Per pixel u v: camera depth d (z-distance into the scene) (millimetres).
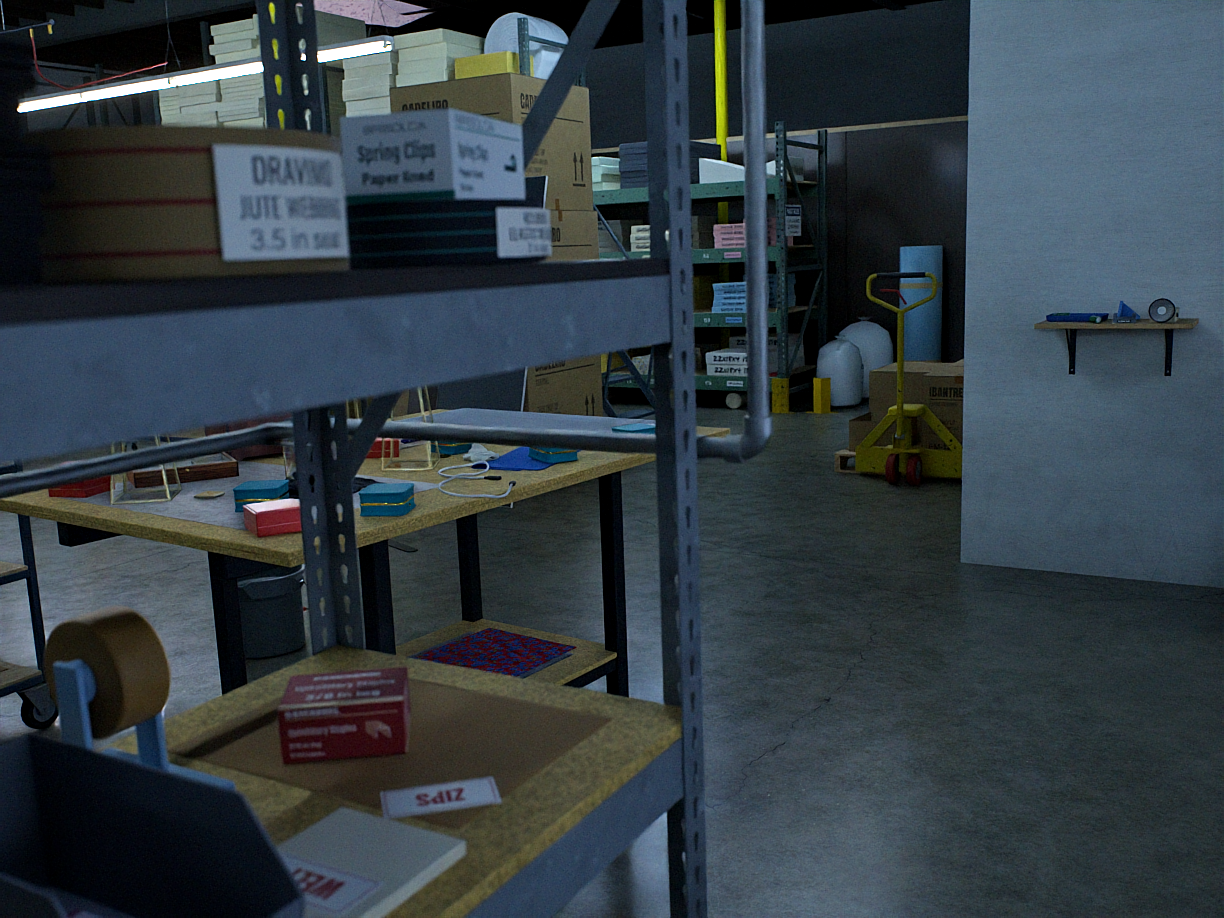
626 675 3494
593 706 1213
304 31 1303
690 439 1135
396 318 757
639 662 4099
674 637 1197
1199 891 2548
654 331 1065
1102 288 4725
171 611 4924
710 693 3788
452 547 5831
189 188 699
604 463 2873
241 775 1081
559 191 7377
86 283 698
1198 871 2627
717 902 2577
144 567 5670
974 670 3901
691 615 1161
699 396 11219
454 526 6286
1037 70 4706
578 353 953
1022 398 4957
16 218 627
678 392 1107
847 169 10837
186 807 793
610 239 11102
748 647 4210
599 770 1063
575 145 7510
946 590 4802
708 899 2590
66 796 863
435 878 888
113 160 688
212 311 628
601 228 11360
